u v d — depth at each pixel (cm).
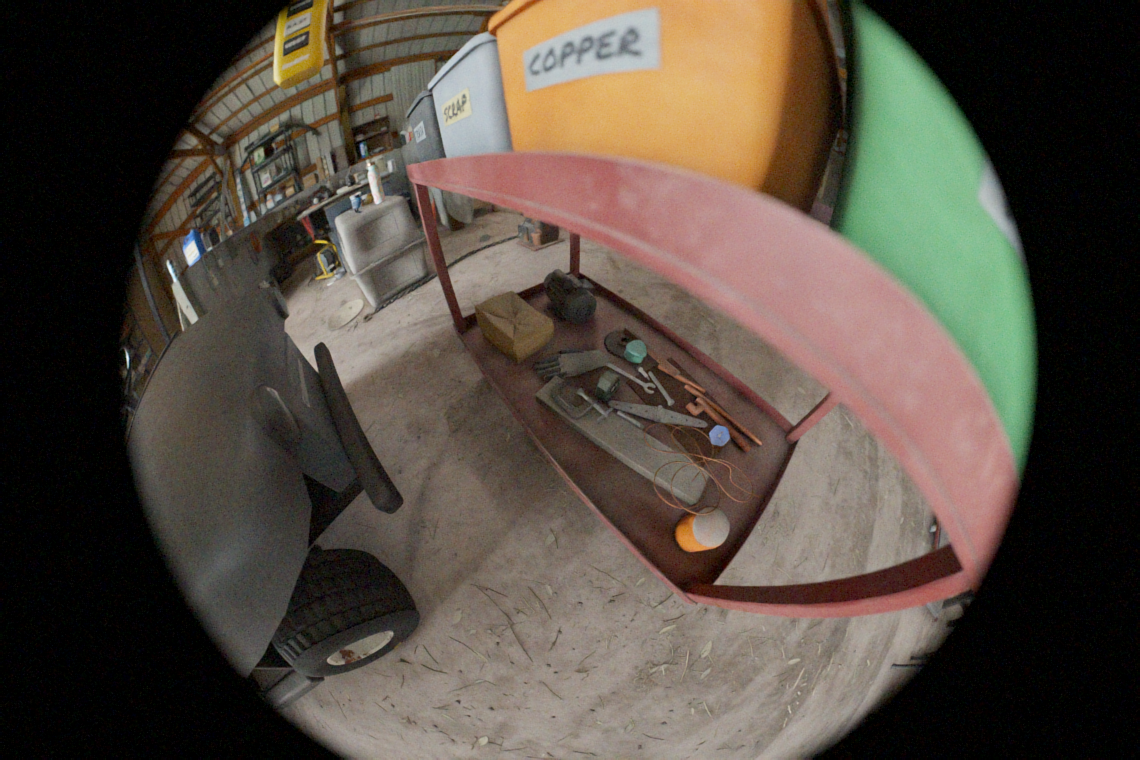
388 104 227.6
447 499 71.2
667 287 153.4
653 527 51.2
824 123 9.3
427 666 31.6
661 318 132.3
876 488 59.5
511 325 83.1
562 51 8.8
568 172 12.7
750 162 8.0
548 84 11.7
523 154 14.5
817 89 5.4
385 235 121.5
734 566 55.8
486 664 36.6
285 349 41.8
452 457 81.2
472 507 70.4
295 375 41.0
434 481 74.8
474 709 23.4
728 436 59.4
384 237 121.7
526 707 26.9
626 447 61.2
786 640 32.1
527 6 6.2
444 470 77.8
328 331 127.5
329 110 155.8
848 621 25.3
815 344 7.2
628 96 9.2
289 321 140.4
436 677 29.5
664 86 7.5
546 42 8.7
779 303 7.9
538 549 63.2
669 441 66.0
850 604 6.6
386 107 230.4
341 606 20.0
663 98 8.1
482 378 104.7
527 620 48.2
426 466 78.0
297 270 230.0
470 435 87.3
